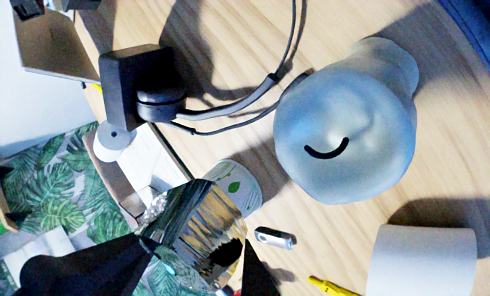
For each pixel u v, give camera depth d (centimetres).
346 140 6.4
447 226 13.5
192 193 9.9
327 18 14.6
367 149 6.3
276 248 28.0
